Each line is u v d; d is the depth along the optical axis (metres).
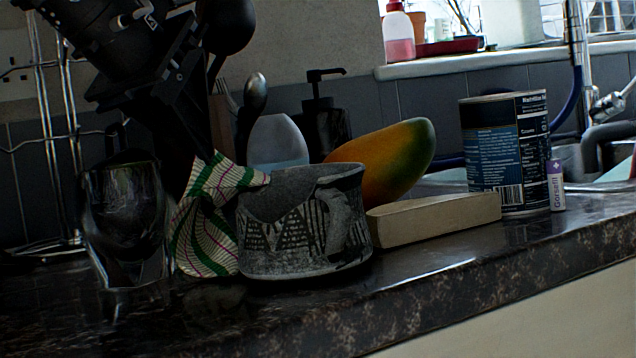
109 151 0.959
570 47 1.229
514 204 0.769
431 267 0.601
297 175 0.684
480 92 1.412
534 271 0.635
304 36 1.218
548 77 1.509
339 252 0.596
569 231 0.662
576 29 1.219
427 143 0.845
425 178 1.188
